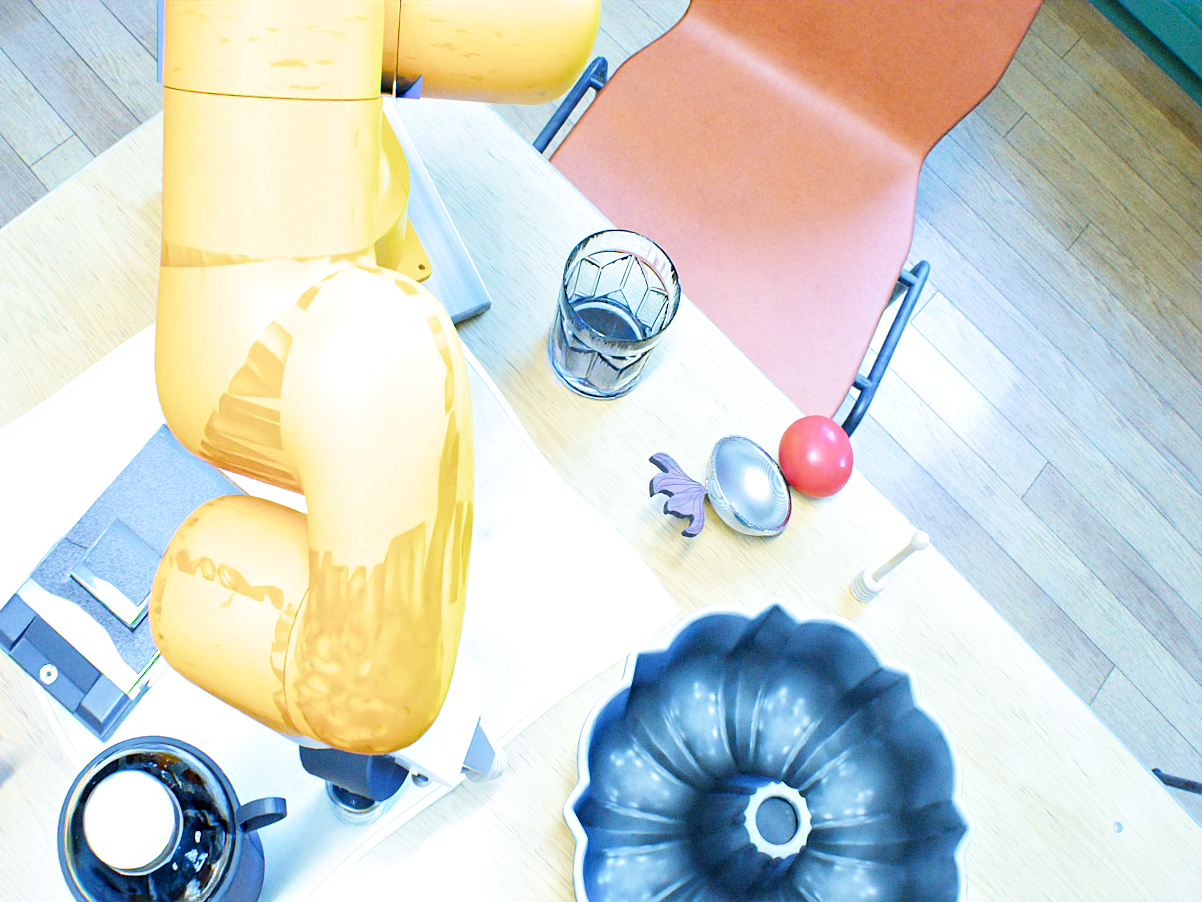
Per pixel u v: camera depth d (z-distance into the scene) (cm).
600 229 97.4
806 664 83.1
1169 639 176.0
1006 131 207.2
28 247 87.7
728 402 93.8
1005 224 199.2
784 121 142.4
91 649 75.1
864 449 178.1
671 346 94.7
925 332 187.9
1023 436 184.3
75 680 74.7
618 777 80.9
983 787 86.0
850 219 138.4
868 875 80.6
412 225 92.1
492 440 88.8
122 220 90.0
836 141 142.6
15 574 78.7
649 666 77.4
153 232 90.1
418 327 41.4
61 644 75.0
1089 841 85.9
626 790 80.9
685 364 94.3
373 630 42.2
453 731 57.5
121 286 88.0
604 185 133.3
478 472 87.7
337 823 76.9
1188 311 200.4
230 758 77.1
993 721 88.1
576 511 88.0
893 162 142.4
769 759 82.9
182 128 40.3
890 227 139.0
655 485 81.6
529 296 94.0
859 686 80.3
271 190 40.3
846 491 92.8
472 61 49.1
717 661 82.5
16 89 174.3
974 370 187.0
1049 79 214.3
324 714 43.8
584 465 89.6
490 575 85.0
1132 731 169.3
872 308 134.0
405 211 85.8
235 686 44.8
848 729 83.6
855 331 132.3
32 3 180.5
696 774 81.1
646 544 88.2
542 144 136.4
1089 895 84.4
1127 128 213.8
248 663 44.3
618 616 85.7
